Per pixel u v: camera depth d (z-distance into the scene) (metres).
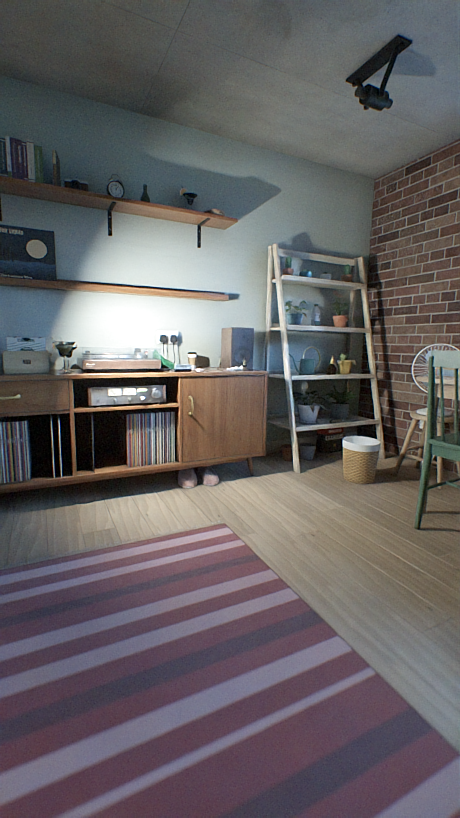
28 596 1.337
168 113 2.381
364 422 3.009
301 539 1.776
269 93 2.175
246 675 1.034
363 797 0.759
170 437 2.313
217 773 0.796
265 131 2.563
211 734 0.876
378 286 3.282
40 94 2.149
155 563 1.551
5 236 2.160
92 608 1.283
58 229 2.283
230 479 2.548
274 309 3.014
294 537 1.793
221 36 1.778
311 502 2.197
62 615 1.248
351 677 1.033
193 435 2.339
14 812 0.725
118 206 2.310
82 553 1.615
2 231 2.154
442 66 1.943
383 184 3.183
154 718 0.911
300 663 1.076
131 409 2.343
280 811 0.733
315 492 2.348
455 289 2.687
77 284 2.303
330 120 2.425
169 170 2.514
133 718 0.910
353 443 2.674
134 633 1.176
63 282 2.268
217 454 2.432
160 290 2.526
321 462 2.955
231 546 1.692
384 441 3.310
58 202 2.261
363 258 3.333
